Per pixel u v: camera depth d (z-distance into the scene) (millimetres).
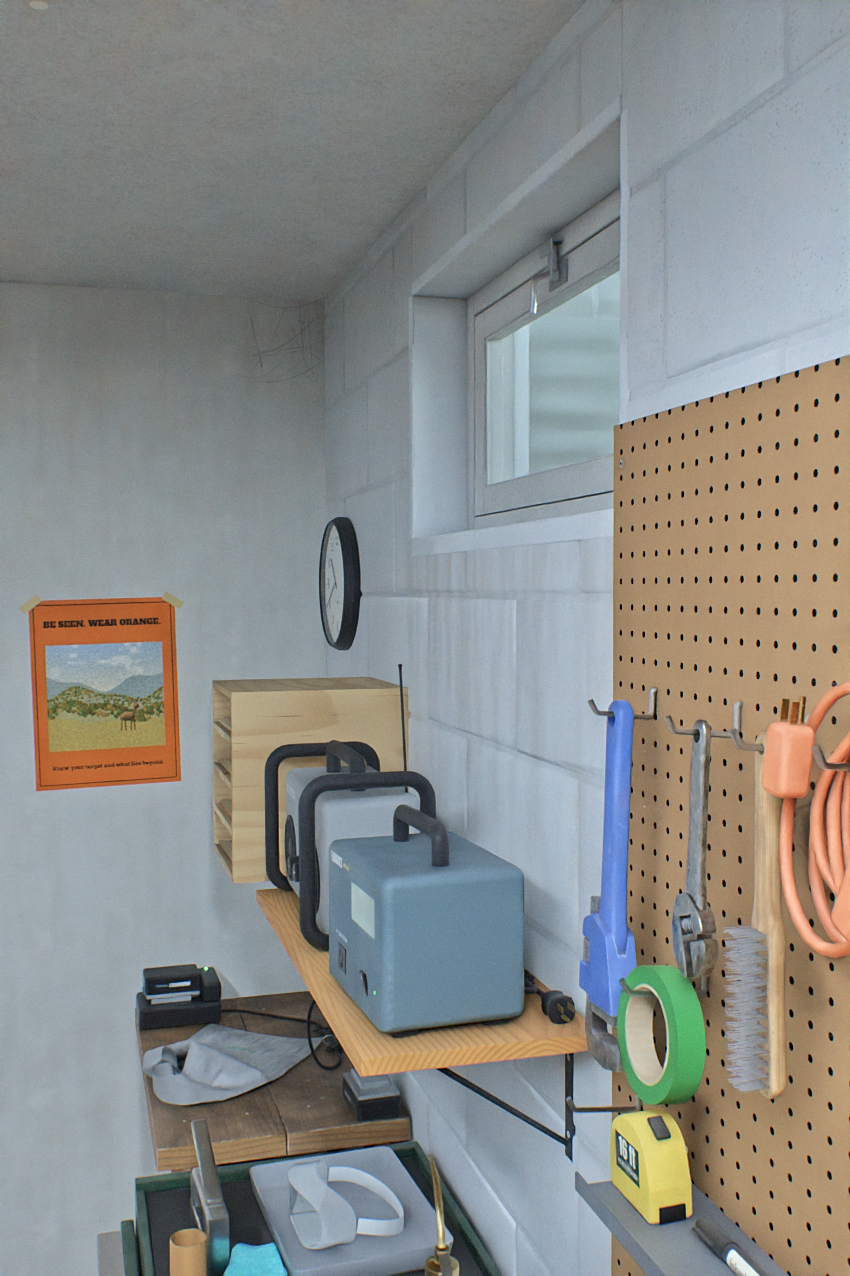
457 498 2052
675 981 1025
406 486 2065
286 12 1354
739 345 1035
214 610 2672
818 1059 902
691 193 1110
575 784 1388
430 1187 1834
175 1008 2497
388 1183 1840
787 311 965
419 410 2029
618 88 1254
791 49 954
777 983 885
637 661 1183
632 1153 1039
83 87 1555
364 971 1354
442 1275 1374
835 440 872
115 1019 2645
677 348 1139
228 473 2670
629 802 1127
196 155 1799
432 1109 1964
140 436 2616
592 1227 1355
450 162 1806
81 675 2599
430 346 2030
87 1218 2643
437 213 1872
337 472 2598
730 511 1012
